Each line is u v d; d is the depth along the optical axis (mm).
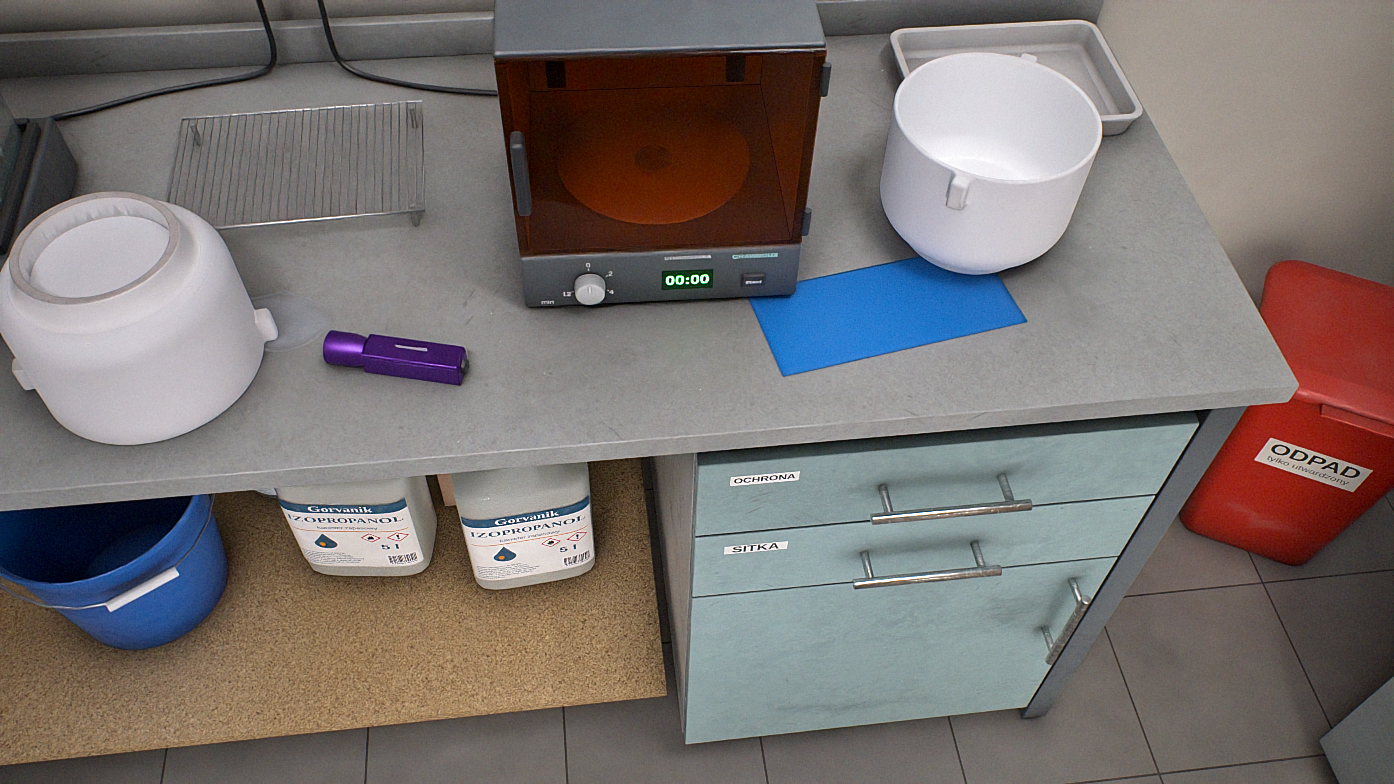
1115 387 1120
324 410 1077
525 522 1605
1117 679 1882
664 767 1773
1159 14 1534
